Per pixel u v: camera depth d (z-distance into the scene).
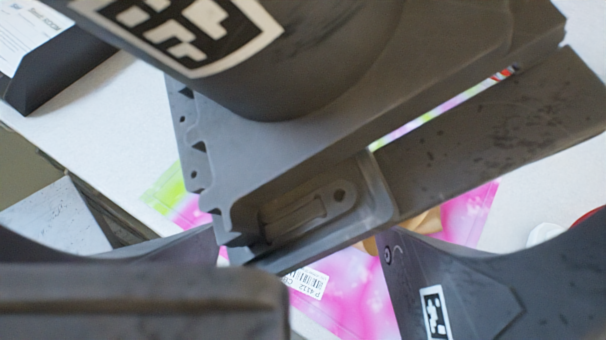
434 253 0.090
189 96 0.097
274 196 0.080
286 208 0.088
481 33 0.057
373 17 0.057
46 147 0.393
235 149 0.078
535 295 0.055
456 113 0.079
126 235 0.516
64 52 0.413
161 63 0.053
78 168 0.382
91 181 0.375
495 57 0.058
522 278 0.058
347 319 0.319
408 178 0.081
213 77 0.055
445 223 0.376
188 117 0.098
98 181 0.376
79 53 0.430
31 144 0.957
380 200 0.076
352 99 0.066
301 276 0.336
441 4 0.061
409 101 0.062
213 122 0.084
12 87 0.382
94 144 0.399
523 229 0.380
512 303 0.059
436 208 0.381
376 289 0.335
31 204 0.385
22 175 0.980
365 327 0.317
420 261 0.100
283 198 0.091
